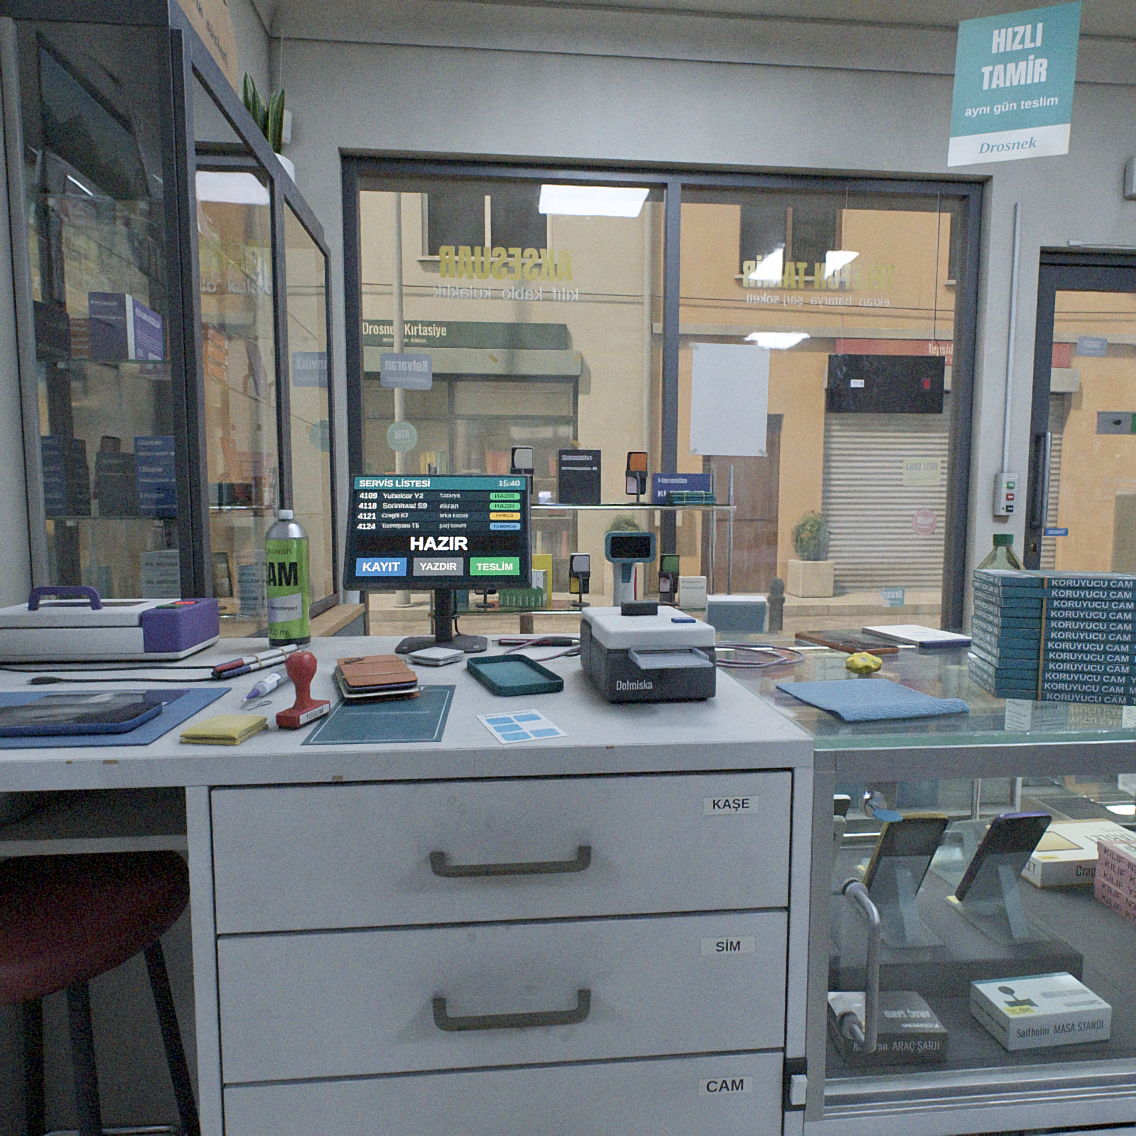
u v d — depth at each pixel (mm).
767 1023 646
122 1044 1130
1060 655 742
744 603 1087
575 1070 634
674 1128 647
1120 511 1132
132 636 926
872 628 1152
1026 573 784
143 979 1124
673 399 2668
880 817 614
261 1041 607
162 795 915
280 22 2380
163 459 1342
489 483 1030
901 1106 666
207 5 1346
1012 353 2694
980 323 2721
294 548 1010
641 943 629
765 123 2559
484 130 2479
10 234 1133
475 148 2482
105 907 859
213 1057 604
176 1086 1031
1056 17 1961
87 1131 828
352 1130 621
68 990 828
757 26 2463
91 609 936
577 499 2477
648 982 633
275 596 1009
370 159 2508
